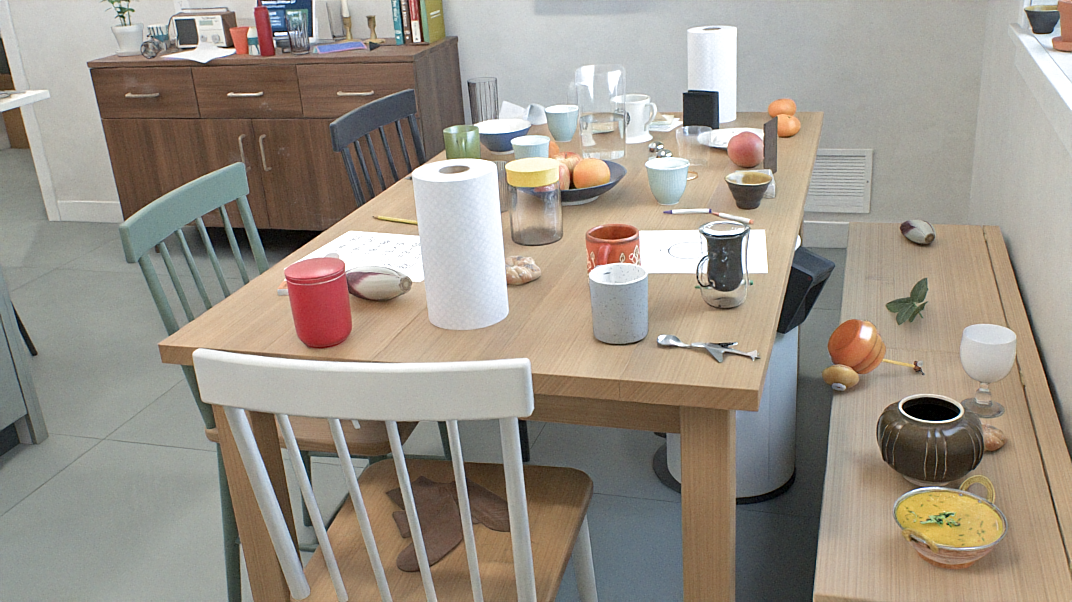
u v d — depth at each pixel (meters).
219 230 4.650
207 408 1.926
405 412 1.191
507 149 2.507
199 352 1.253
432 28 3.903
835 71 3.673
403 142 2.748
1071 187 1.872
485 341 1.504
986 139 3.278
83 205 4.887
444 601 1.426
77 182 4.862
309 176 3.963
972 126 3.608
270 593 1.769
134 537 2.431
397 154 3.816
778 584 2.115
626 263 1.492
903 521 1.444
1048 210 2.096
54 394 3.183
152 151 4.134
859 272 2.456
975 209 3.496
